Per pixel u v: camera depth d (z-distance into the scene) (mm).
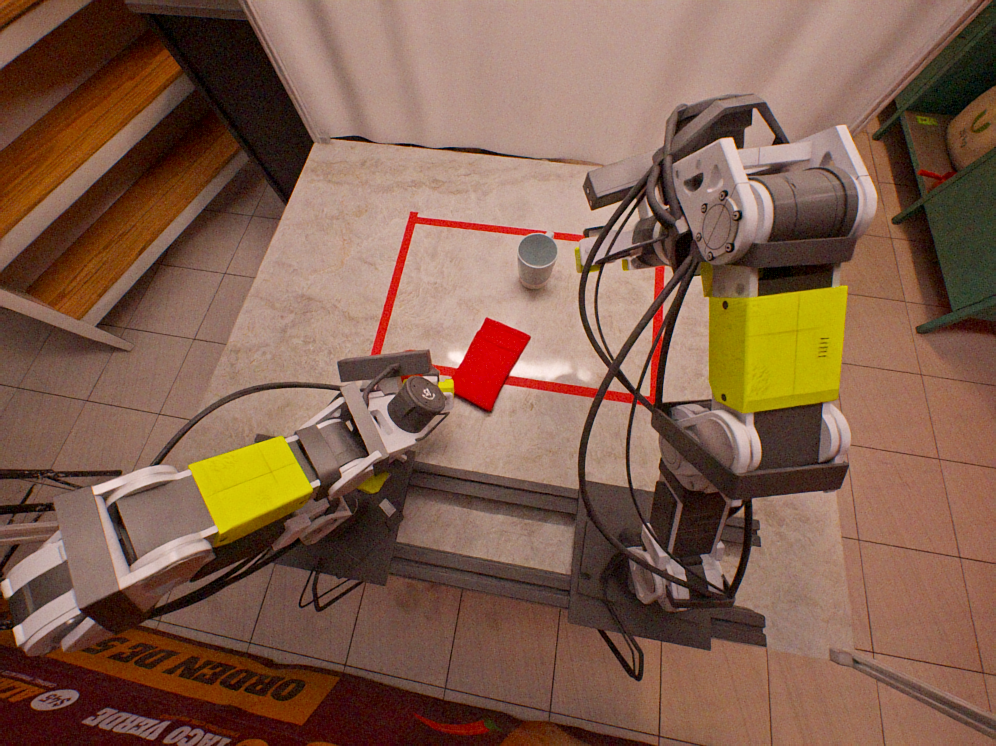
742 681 1149
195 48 902
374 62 729
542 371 698
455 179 858
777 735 1103
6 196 1131
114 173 1487
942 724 1100
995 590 1211
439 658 1190
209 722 855
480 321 736
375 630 1220
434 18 645
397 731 949
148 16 837
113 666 990
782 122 700
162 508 271
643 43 624
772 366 231
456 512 619
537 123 791
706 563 397
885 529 1281
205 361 1556
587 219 811
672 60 636
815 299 223
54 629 239
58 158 1178
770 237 209
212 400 695
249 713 913
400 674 1178
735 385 243
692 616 515
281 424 676
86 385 1533
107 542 242
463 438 660
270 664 1154
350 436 395
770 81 650
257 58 900
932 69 1610
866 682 1139
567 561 591
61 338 1609
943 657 1155
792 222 205
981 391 1432
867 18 541
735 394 244
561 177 852
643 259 377
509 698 1151
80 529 238
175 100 1343
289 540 413
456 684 1166
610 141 804
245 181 1882
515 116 787
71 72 1264
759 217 209
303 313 751
